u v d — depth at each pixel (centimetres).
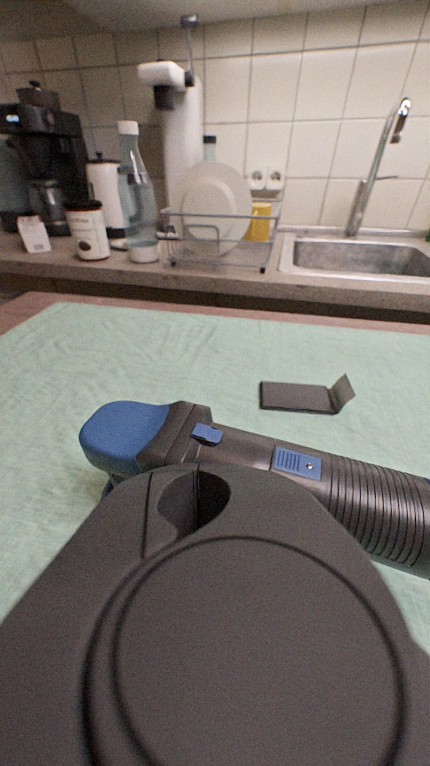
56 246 88.1
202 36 83.1
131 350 46.0
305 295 61.4
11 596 19.8
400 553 13.3
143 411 20.2
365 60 78.2
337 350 45.9
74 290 80.9
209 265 71.5
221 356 44.5
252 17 78.3
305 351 45.7
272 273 66.2
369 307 63.4
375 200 95.8
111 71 92.9
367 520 13.6
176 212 65.3
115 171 89.0
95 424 19.2
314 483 14.7
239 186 59.4
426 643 17.8
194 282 66.1
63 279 79.6
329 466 15.5
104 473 27.6
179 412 18.4
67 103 101.1
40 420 33.4
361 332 50.9
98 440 18.1
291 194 100.7
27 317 56.2
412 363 42.9
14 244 90.2
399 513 13.5
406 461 28.7
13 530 23.3
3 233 104.6
